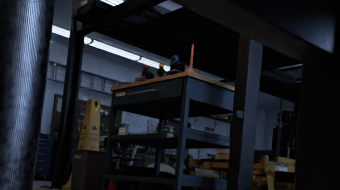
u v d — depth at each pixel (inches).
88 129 160.74
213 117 487.38
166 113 126.48
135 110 126.48
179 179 99.50
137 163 395.05
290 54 9.19
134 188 134.58
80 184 132.59
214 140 107.95
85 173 132.86
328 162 9.46
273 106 541.07
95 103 168.15
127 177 115.31
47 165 340.93
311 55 9.16
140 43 188.69
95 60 395.49
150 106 117.60
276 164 122.18
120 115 409.93
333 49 9.06
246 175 99.49
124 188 122.81
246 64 101.13
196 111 118.51
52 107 366.51
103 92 392.61
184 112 101.05
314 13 8.58
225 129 514.31
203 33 163.94
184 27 159.73
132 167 117.95
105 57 395.80
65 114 171.53
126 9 147.73
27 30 47.39
